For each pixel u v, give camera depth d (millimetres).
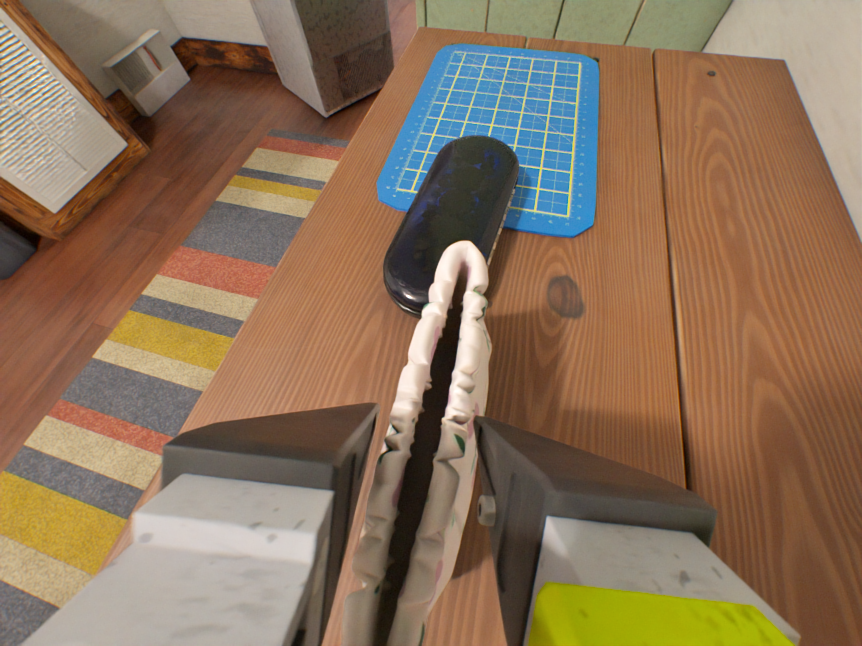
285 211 1387
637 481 55
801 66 322
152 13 1713
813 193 254
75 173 1347
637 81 334
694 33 505
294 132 1643
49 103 1228
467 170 232
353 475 65
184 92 1860
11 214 1245
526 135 295
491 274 230
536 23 546
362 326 214
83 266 1291
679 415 182
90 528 868
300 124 1678
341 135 1623
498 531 68
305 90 1654
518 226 245
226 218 1381
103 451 958
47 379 1073
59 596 802
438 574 101
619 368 195
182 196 1458
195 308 1177
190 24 1808
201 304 1184
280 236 1323
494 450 79
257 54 1838
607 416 183
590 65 345
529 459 60
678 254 232
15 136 1163
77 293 1231
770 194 255
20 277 1276
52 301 1218
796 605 143
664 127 298
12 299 1229
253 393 195
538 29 552
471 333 98
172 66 1810
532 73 342
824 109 287
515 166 236
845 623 139
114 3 1554
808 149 277
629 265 229
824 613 141
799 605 143
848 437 173
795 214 245
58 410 1020
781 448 172
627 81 335
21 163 1193
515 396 190
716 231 240
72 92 1280
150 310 1180
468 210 215
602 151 286
